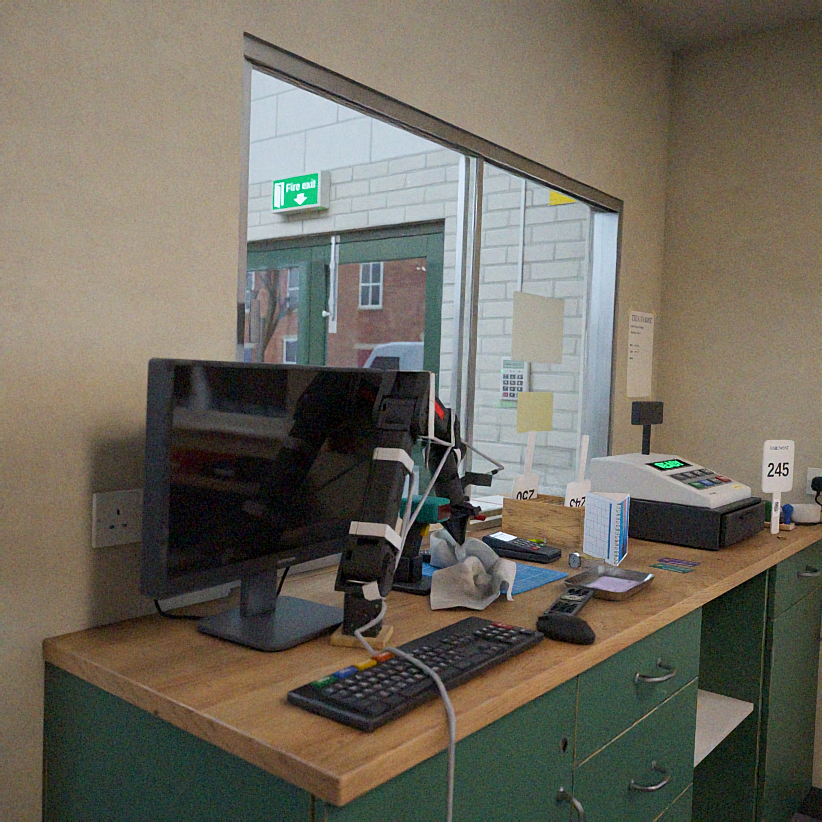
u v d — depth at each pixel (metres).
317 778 0.856
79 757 1.167
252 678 1.096
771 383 2.743
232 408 1.186
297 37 1.555
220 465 1.173
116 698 1.105
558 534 2.073
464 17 1.963
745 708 2.167
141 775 1.069
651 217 2.878
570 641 1.288
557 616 1.320
